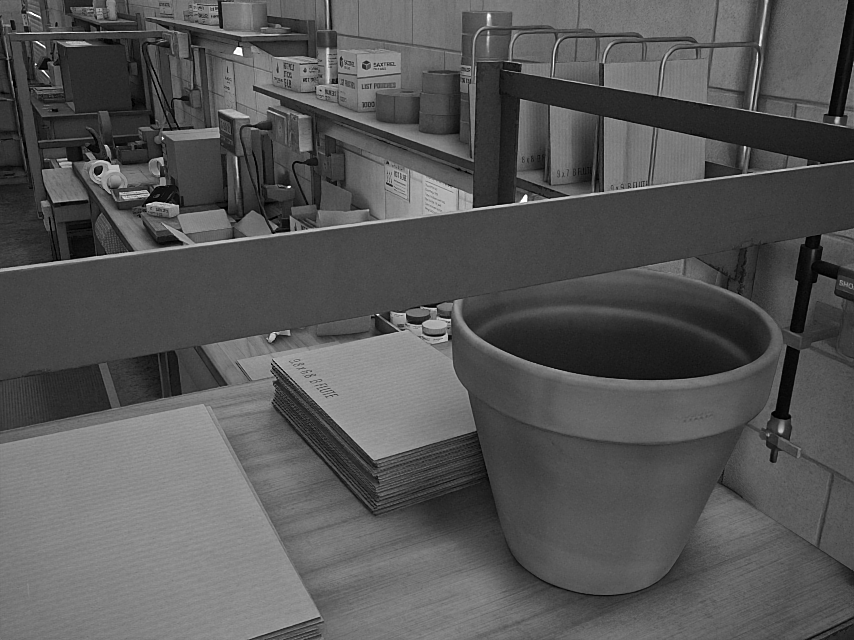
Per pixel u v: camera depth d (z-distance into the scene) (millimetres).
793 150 691
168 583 625
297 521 764
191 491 737
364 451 765
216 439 821
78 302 300
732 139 745
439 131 2091
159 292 313
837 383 1454
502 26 1773
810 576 698
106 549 662
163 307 315
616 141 1436
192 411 874
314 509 782
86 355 308
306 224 3206
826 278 1439
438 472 793
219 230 3016
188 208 3471
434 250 362
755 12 1477
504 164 1083
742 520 770
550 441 593
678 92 1476
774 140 706
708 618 651
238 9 3323
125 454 794
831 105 1254
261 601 608
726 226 441
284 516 771
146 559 651
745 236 450
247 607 602
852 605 666
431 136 2066
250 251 324
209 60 4737
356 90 2416
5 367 296
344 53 2462
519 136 1678
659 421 556
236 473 765
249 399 985
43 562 646
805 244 1336
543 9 2002
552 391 564
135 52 6656
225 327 330
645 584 674
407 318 2319
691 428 563
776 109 1472
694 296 732
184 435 828
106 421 934
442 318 2355
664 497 608
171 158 3611
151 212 3365
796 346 1378
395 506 781
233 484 748
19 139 7904
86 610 598
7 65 7828
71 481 751
